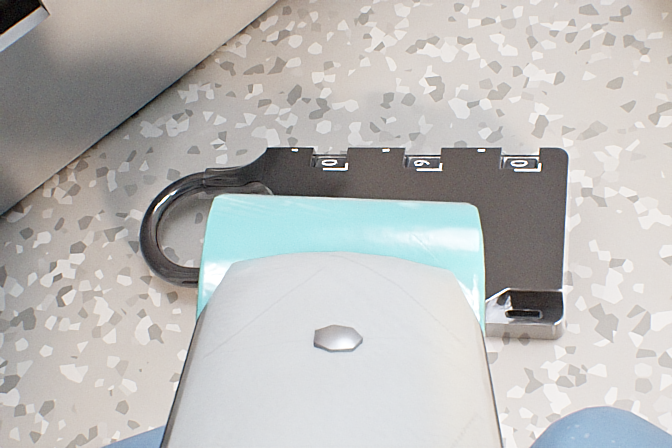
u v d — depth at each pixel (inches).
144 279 7.89
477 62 8.18
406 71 8.27
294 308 2.08
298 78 8.44
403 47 8.38
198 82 8.61
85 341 7.75
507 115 7.92
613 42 8.03
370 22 8.55
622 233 7.33
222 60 8.67
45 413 7.56
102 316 7.82
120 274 7.95
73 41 7.42
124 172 8.36
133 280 7.90
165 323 7.69
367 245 2.41
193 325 7.64
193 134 8.39
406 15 8.51
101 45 7.63
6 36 7.09
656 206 7.37
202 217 8.03
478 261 2.38
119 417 7.43
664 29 7.99
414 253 2.39
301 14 8.72
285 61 8.54
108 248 8.07
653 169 7.50
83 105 7.96
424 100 8.12
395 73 8.29
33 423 7.54
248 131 8.31
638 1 8.15
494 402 2.05
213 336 2.03
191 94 8.57
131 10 7.58
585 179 7.57
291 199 2.54
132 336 7.70
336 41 8.53
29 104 7.57
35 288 8.03
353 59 8.42
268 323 2.04
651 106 7.73
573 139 7.73
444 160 7.33
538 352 7.07
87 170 8.43
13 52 7.12
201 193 8.13
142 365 7.58
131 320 7.76
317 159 7.65
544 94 7.94
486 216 7.08
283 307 2.08
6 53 7.09
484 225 7.06
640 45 7.97
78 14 7.27
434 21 8.44
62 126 7.97
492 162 7.26
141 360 7.60
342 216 2.48
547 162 7.18
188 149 8.34
